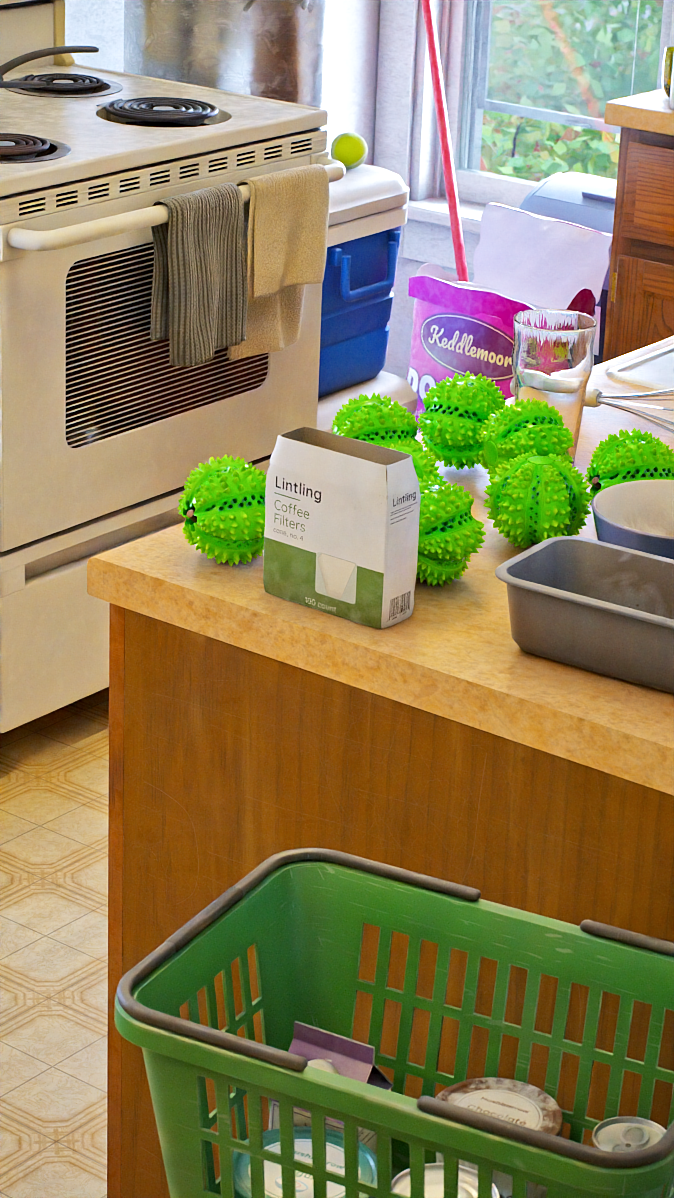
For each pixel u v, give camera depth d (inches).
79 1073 123.94
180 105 159.15
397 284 219.15
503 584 87.69
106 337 149.93
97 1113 120.76
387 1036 86.36
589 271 183.31
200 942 70.70
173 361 151.07
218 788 88.10
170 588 86.77
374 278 177.68
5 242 140.70
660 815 76.76
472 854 81.79
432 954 84.05
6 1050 125.62
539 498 89.26
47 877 142.55
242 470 87.32
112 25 186.57
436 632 83.43
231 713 86.72
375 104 214.86
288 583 85.23
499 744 79.86
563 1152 61.36
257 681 85.56
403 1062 75.17
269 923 74.19
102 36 186.03
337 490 82.82
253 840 87.74
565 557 84.25
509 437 93.95
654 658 78.77
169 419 156.42
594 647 79.92
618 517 89.66
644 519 90.27
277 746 85.81
